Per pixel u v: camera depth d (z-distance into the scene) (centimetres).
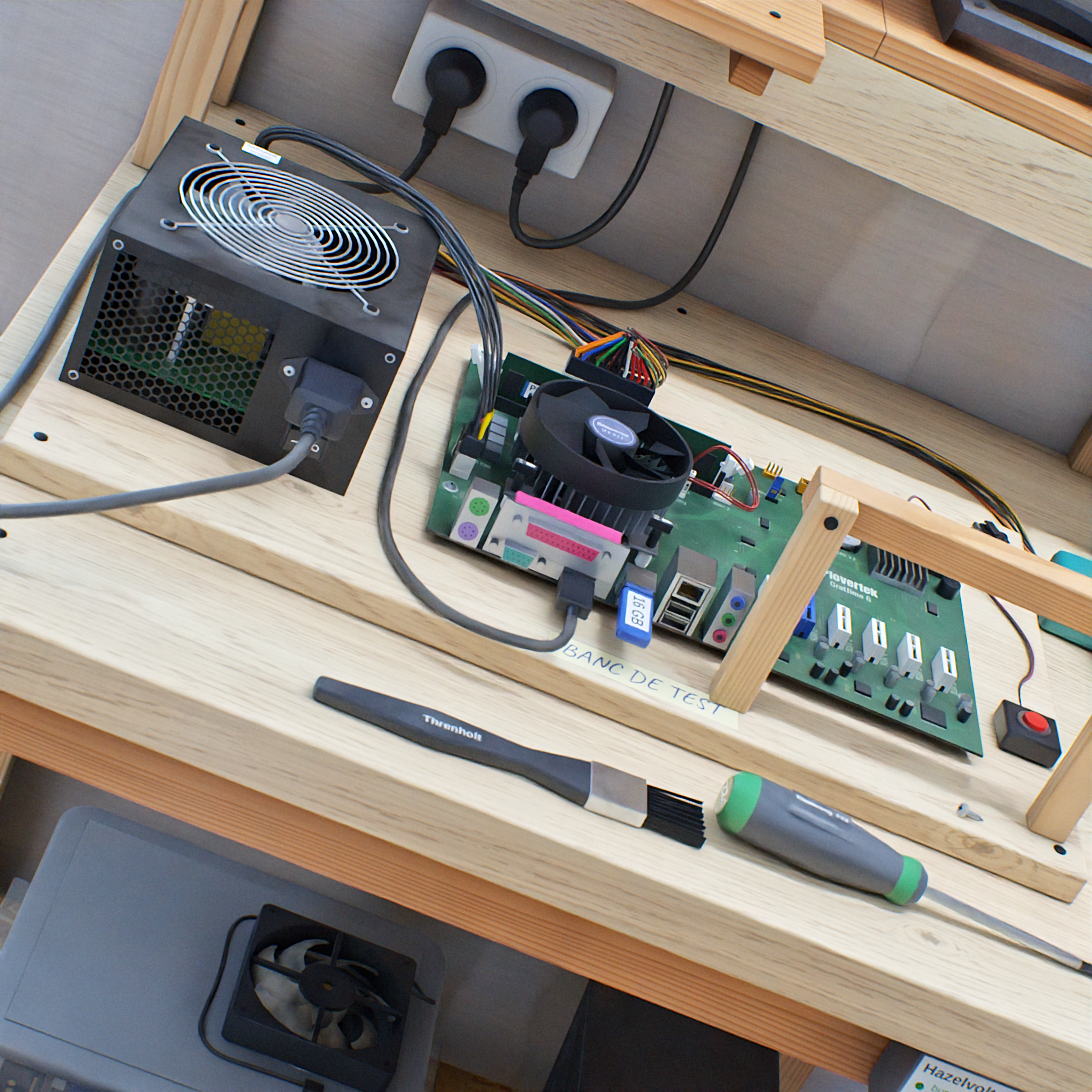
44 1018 152.2
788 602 108.6
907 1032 104.6
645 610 111.5
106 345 110.7
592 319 145.2
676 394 138.6
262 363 119.0
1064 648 135.9
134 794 108.2
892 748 115.1
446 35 145.1
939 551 108.2
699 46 131.1
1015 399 158.9
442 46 145.4
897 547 108.3
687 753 110.7
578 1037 166.2
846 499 106.7
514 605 111.8
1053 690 131.0
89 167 156.6
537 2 130.7
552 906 109.2
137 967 159.4
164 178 114.4
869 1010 104.2
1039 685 126.8
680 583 112.9
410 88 147.0
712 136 151.6
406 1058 162.8
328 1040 158.4
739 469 127.6
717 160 152.4
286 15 150.2
